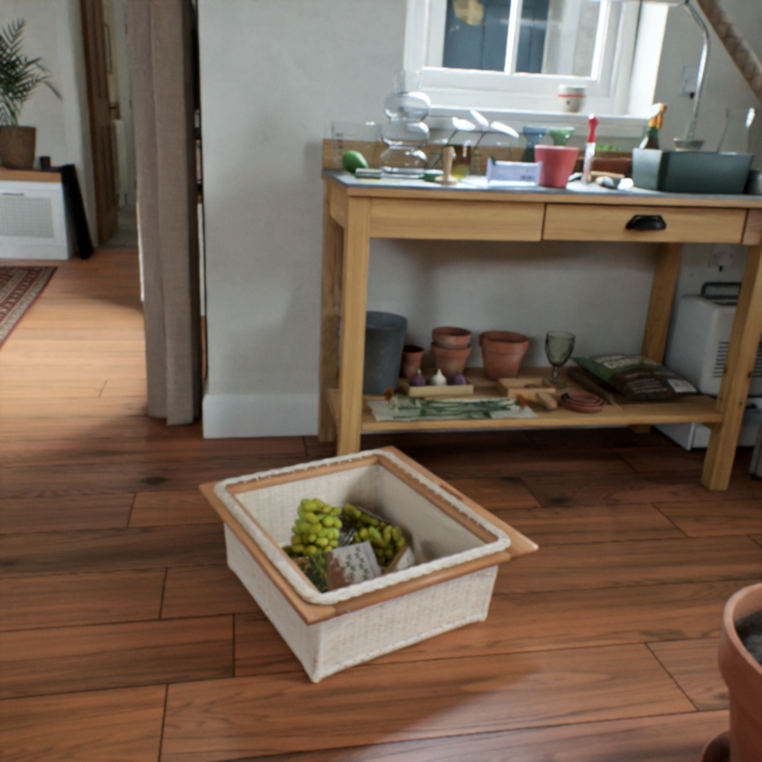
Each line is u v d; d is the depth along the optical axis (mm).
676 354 2584
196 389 2572
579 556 1885
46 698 1351
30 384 2857
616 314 2612
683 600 1730
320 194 2298
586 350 2636
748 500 2229
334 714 1344
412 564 1632
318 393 2493
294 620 1467
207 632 1539
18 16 4974
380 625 1459
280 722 1321
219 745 1267
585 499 2180
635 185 2056
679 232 1997
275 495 1791
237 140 2205
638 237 1980
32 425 2492
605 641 1575
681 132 2444
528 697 1409
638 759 1286
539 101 2487
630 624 1635
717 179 1962
